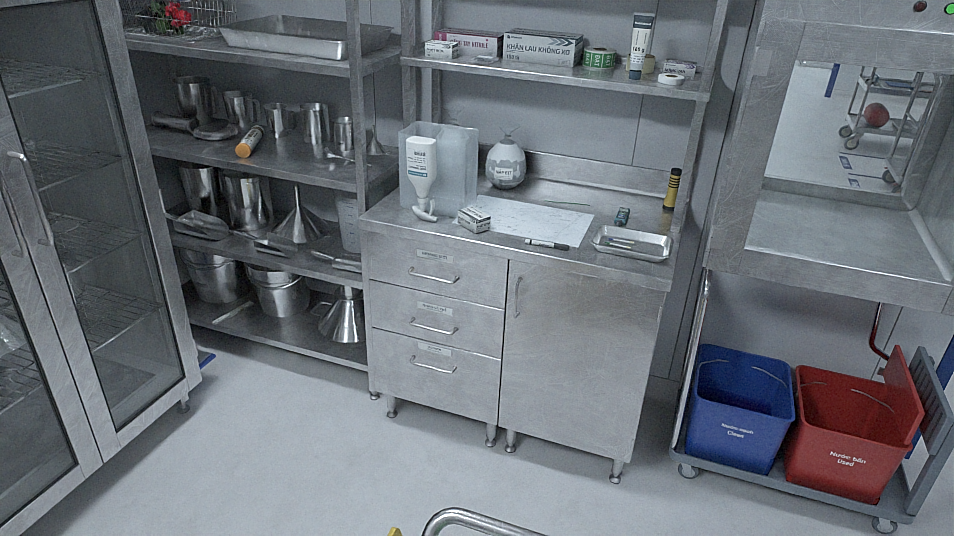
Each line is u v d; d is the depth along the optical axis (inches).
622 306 75.20
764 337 95.83
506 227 80.20
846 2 57.24
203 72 109.02
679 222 80.20
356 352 103.73
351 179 87.21
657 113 86.35
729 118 81.88
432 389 92.16
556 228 80.51
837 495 84.40
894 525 83.26
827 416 93.32
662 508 86.99
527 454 94.69
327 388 105.86
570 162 93.11
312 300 116.78
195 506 84.34
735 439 85.55
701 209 90.27
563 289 76.92
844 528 85.26
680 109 85.10
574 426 86.14
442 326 86.10
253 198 103.99
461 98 95.06
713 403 83.63
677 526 84.51
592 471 92.29
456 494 87.72
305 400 103.10
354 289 105.92
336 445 94.80
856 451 80.02
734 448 86.35
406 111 86.23
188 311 112.15
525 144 94.90
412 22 81.34
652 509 86.78
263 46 84.15
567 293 76.98
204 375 107.54
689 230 92.27
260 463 91.21
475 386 89.01
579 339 79.43
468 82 93.55
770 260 68.90
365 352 103.82
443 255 80.68
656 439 98.45
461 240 77.33
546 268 76.40
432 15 88.79
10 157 63.66
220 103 110.77
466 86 93.94
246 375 107.95
